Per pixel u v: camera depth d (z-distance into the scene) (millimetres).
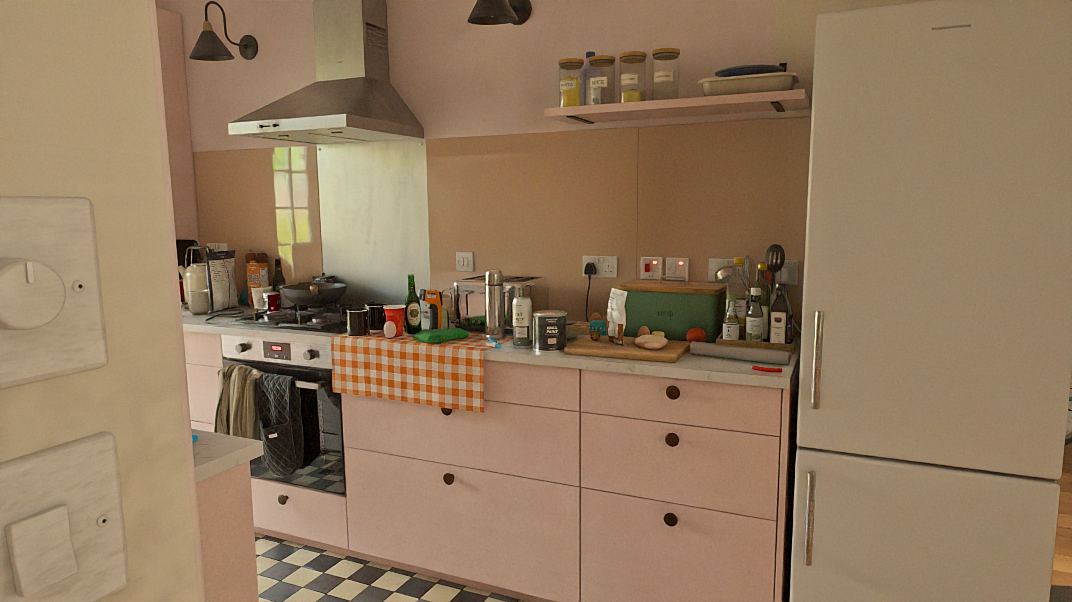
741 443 1941
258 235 3434
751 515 1956
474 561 2383
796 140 2345
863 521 1825
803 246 2380
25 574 309
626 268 2656
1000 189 1603
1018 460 1660
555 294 2797
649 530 2093
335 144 3165
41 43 317
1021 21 1547
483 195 2875
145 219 368
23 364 310
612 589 2173
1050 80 1539
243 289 3318
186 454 398
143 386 371
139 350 368
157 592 386
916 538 1777
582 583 2215
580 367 2094
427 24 2885
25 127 313
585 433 2140
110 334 353
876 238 1724
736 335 2224
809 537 1829
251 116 2752
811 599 1909
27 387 319
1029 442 1646
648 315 2401
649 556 2105
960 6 1590
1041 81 1546
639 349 2134
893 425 1764
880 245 1722
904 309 1719
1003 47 1566
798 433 1867
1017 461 1661
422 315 2975
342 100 2647
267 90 3293
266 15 3236
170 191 380
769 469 1918
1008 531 1688
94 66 340
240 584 1368
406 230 3063
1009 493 1677
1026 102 1562
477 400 2258
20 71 310
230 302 3211
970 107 1607
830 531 1864
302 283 3237
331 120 2535
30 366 312
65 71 328
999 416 1664
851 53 1694
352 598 2404
